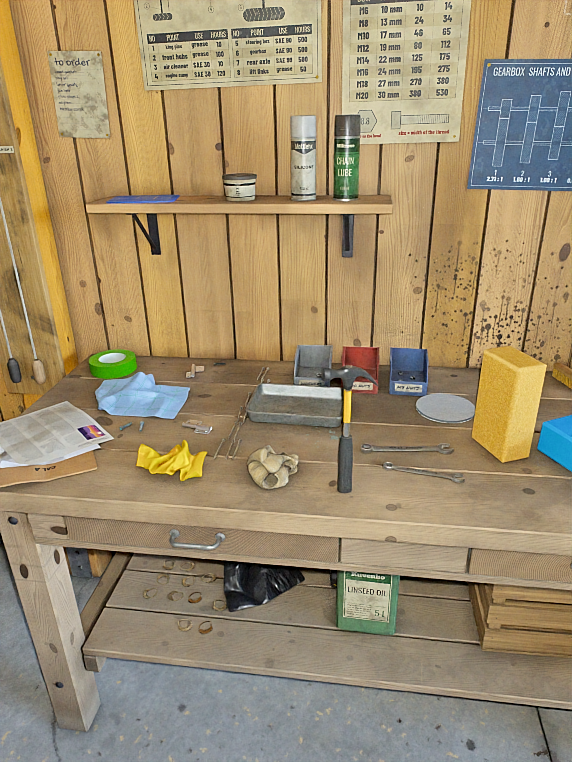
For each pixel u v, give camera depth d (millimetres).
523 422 1198
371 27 1367
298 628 1556
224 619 1600
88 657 1518
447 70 1384
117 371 1675
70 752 1533
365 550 1154
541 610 1398
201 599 1656
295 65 1425
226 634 1543
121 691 1693
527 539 1041
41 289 1612
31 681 1729
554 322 1613
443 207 1523
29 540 1289
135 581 1725
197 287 1716
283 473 1178
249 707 1640
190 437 1361
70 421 1412
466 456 1263
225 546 1195
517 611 1409
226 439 1349
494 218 1517
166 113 1518
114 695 1682
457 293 1617
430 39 1361
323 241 1605
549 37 1330
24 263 1584
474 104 1410
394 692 1674
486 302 1615
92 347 1856
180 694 1681
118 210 1475
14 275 1605
